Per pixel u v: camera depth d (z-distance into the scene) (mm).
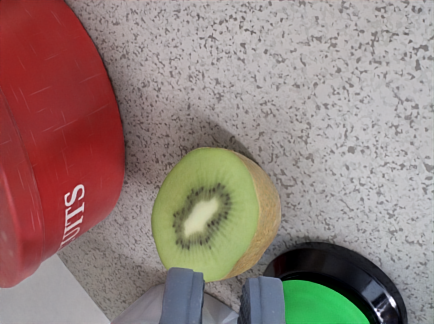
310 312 195
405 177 181
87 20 245
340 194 203
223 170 200
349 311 195
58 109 228
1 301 813
